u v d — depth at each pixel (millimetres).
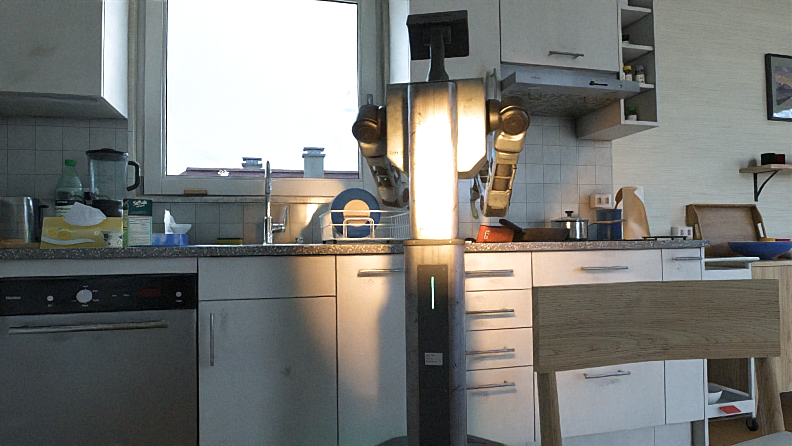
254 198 2247
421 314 1347
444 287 1338
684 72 2890
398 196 1820
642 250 2085
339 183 2402
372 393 1787
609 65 2343
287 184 2342
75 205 1699
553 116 2652
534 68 2267
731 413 2328
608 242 2011
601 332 745
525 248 1919
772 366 780
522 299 1942
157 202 2170
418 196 1374
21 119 2048
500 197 1696
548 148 2645
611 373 1984
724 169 2940
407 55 2131
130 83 2162
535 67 2268
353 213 1937
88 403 1570
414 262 1356
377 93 2485
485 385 1849
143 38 2227
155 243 1914
